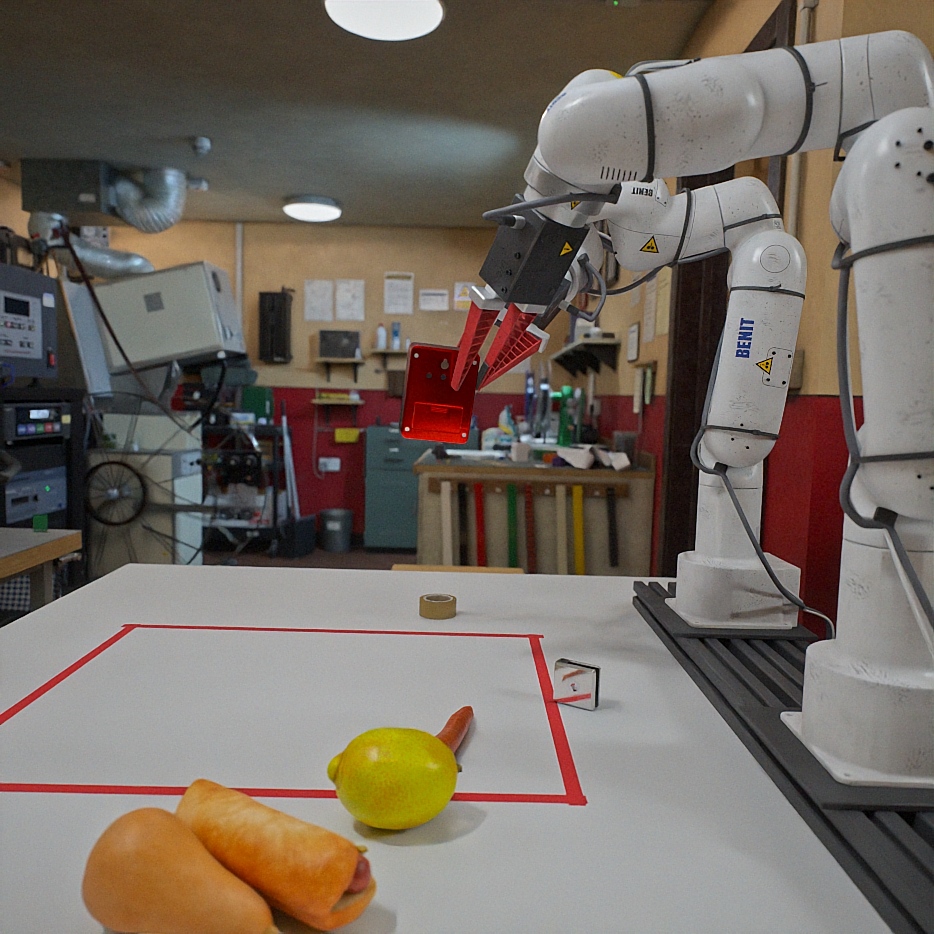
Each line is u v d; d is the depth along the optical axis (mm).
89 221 4706
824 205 1590
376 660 986
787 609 1019
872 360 530
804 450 1653
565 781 689
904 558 589
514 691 896
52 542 1483
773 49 635
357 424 6019
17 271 3085
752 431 913
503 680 930
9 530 1564
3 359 3012
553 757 735
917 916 475
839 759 626
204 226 5904
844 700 622
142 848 467
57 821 604
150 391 4174
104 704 827
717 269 2743
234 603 1229
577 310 1005
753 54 629
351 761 588
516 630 1130
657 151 615
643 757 740
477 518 3038
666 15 2560
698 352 2769
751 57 625
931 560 608
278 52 2927
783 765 692
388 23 2446
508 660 1001
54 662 947
